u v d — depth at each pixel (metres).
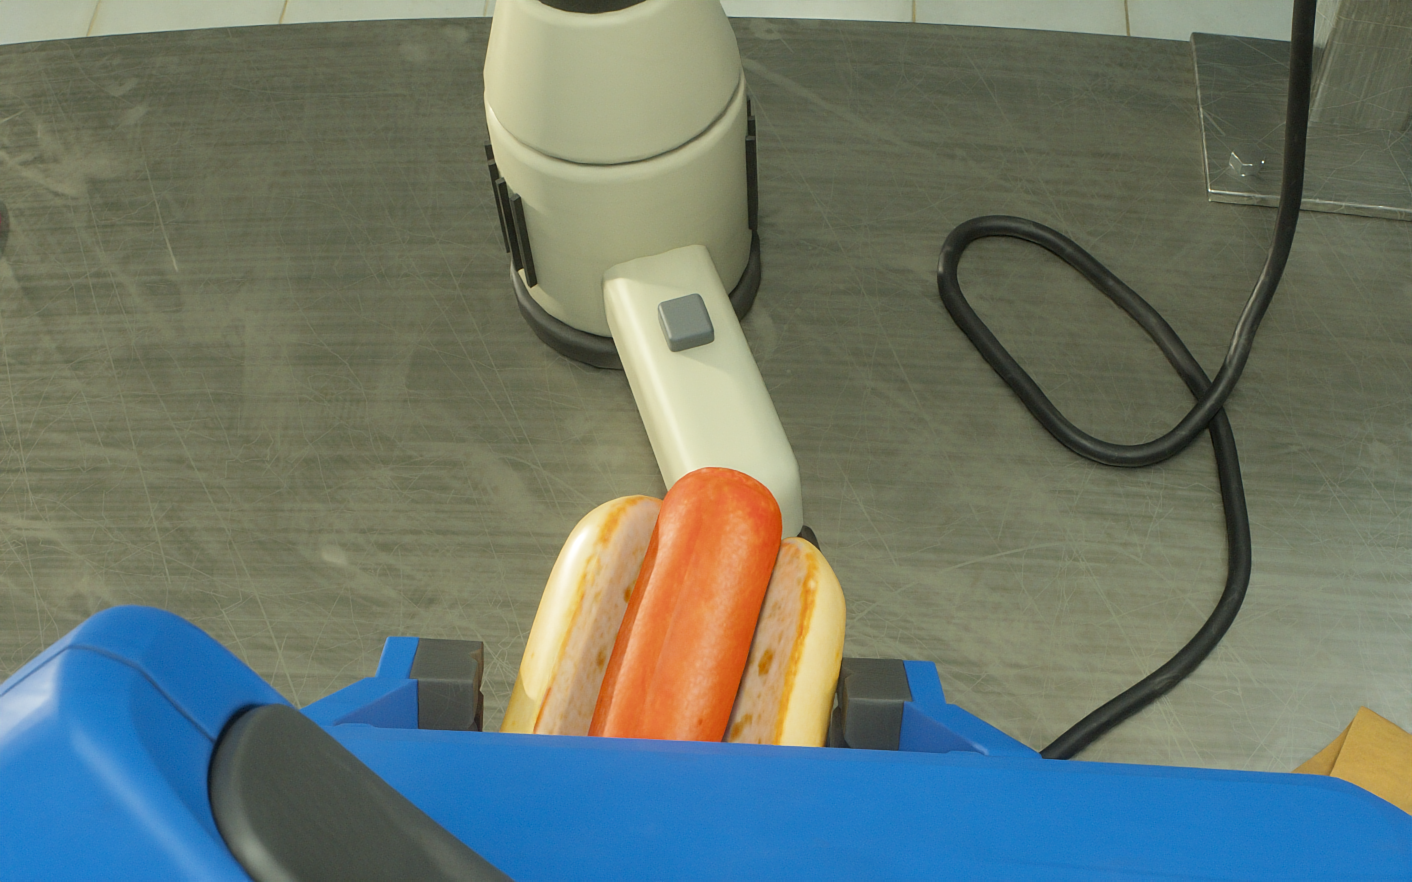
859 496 0.603
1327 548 0.589
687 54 0.507
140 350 0.638
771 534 0.278
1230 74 0.652
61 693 0.109
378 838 0.125
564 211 0.551
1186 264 0.629
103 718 0.109
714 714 0.275
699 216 0.562
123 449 0.624
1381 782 0.504
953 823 0.228
